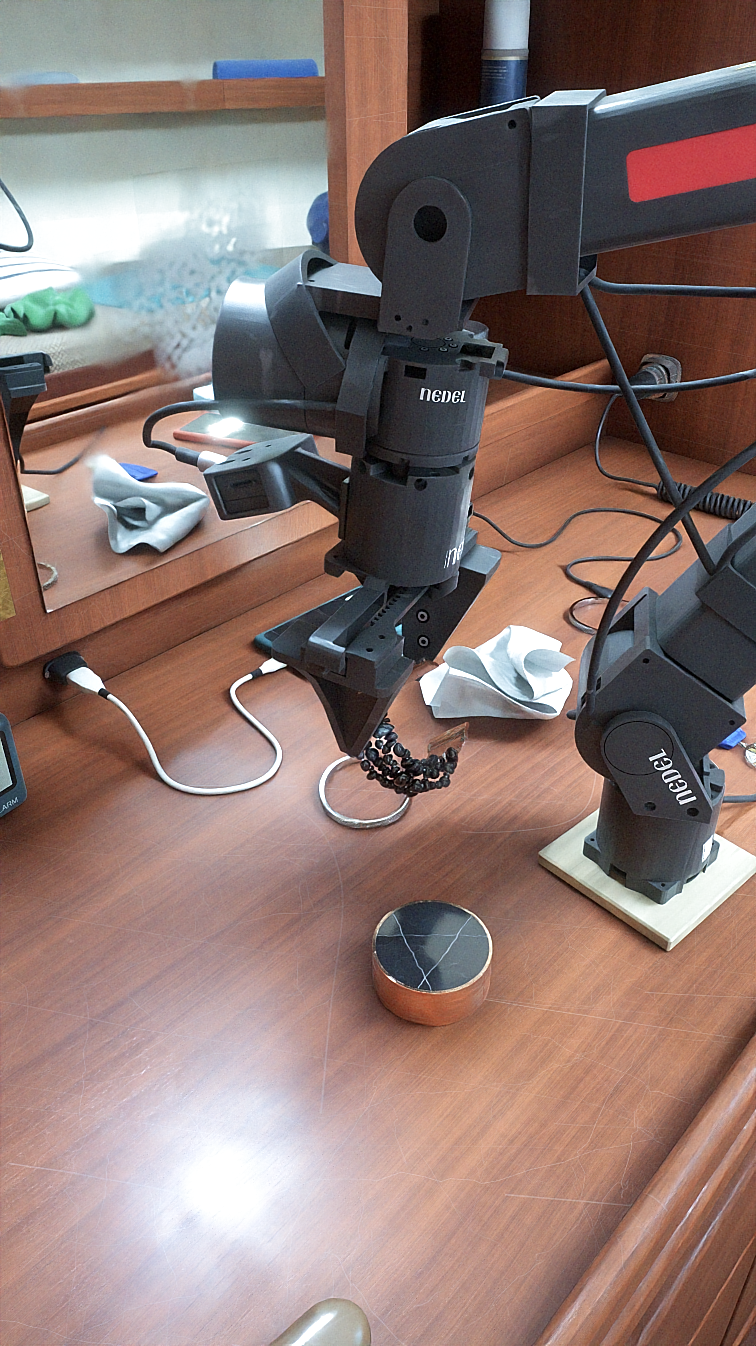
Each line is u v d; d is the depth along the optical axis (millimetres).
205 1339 365
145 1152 424
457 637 769
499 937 522
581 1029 475
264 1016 481
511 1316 371
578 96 366
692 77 367
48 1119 437
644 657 455
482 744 658
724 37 888
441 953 482
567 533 920
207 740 662
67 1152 424
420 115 1099
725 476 368
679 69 925
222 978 500
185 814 602
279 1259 388
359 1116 438
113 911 537
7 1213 403
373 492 447
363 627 462
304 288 405
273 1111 440
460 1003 471
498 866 565
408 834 587
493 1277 382
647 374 1033
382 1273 383
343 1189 411
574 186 357
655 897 528
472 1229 397
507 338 1174
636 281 1037
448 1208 404
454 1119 436
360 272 432
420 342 429
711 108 342
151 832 589
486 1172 417
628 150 353
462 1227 398
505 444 993
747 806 606
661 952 513
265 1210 404
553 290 378
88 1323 369
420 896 546
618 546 898
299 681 720
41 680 683
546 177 358
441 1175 415
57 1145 427
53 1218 401
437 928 495
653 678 460
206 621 778
